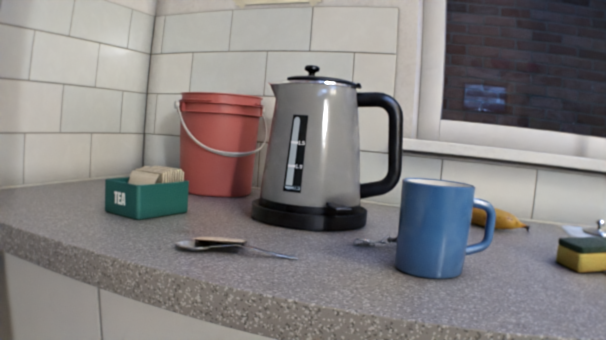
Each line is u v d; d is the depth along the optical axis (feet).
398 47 3.117
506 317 1.167
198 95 2.918
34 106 2.713
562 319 1.131
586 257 1.589
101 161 3.415
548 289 1.411
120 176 3.618
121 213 2.130
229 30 3.534
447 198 1.484
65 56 2.905
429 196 1.500
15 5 2.392
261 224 2.251
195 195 2.988
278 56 3.408
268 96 3.461
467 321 1.144
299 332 1.258
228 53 3.549
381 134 3.188
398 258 1.610
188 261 1.533
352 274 1.538
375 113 3.192
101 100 3.329
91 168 3.317
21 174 2.672
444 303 1.284
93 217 2.043
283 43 3.388
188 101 2.927
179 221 2.155
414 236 1.539
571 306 1.233
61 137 2.989
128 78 3.590
